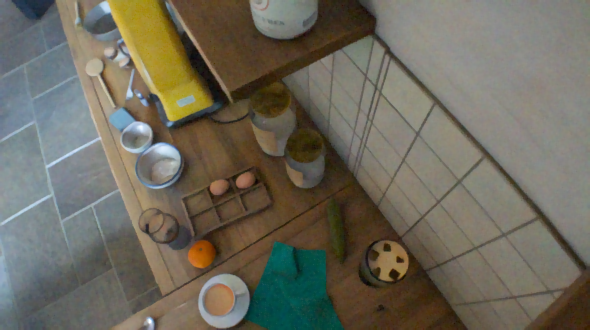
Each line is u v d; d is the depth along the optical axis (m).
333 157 1.021
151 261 0.904
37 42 2.561
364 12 0.531
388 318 0.826
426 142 0.564
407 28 0.477
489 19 0.349
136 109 1.120
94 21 1.300
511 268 0.519
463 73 0.426
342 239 0.887
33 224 1.899
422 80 0.508
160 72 0.807
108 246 1.834
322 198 0.966
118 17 0.741
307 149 0.834
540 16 0.296
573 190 0.357
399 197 0.777
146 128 1.050
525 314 0.541
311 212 0.949
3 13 2.769
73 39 1.282
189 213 0.951
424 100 0.511
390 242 0.737
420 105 0.526
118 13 0.737
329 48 0.518
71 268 1.784
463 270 0.674
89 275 1.767
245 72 0.486
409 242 0.863
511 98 0.377
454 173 0.537
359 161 0.888
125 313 1.680
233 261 0.898
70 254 1.821
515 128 0.394
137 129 1.053
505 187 0.445
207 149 1.046
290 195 0.973
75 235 1.865
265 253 0.906
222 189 0.944
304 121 1.079
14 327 1.642
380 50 0.546
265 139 0.928
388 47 0.537
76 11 1.334
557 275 0.427
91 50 1.249
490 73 0.387
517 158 0.414
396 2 0.468
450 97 0.472
